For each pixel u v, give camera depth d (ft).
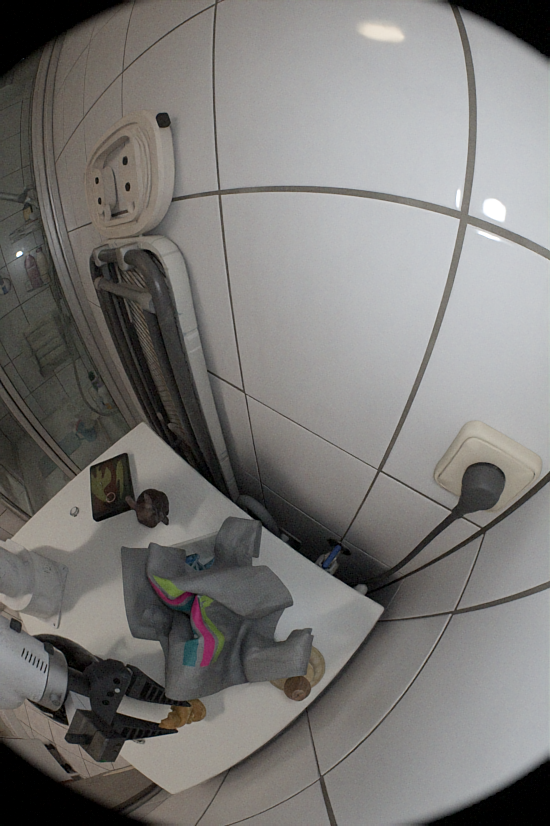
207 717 0.622
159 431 2.182
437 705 0.265
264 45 0.208
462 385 0.556
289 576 1.163
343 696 0.677
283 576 1.163
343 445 0.992
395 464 0.868
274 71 0.276
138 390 1.854
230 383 1.273
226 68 0.293
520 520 0.531
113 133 0.564
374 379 0.726
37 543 1.124
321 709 0.696
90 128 0.658
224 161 0.543
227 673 0.664
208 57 0.264
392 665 0.616
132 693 0.455
